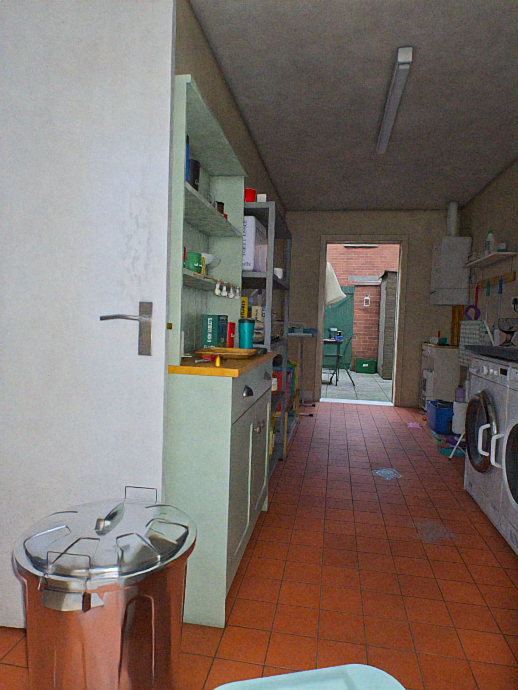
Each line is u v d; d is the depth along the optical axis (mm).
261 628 1501
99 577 942
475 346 2606
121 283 1364
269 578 1794
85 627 953
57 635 962
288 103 2942
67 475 1411
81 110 1349
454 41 2245
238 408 1571
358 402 5836
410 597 1700
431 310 5563
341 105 2944
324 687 677
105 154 1349
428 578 1832
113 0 1324
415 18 2086
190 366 1481
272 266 2384
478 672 1342
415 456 3533
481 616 1602
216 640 1438
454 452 3598
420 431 4373
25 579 973
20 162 1376
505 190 3992
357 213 5654
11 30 1358
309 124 3244
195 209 1793
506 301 3856
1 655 1345
